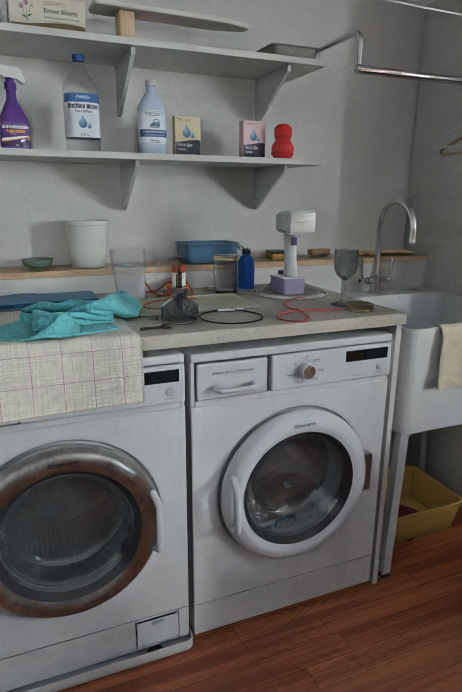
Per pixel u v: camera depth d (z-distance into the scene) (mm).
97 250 1726
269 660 1462
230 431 1391
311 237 2179
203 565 1470
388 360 1527
